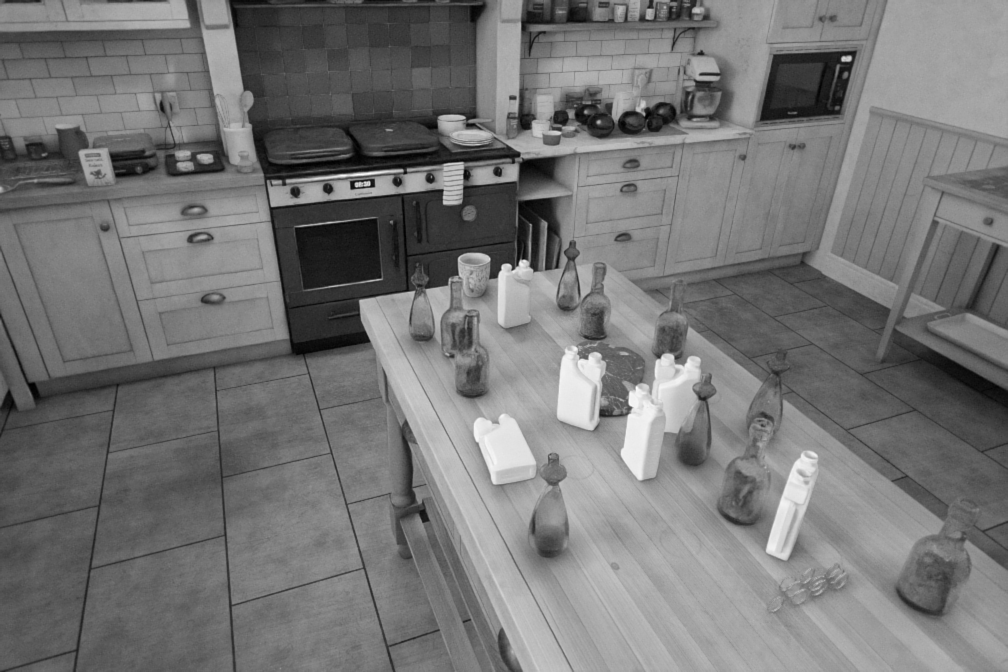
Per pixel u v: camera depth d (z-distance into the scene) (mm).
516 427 1272
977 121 3203
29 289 2650
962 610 977
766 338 3486
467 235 3198
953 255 3418
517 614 959
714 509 1145
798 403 2990
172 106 3023
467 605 1801
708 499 1166
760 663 899
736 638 931
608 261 3656
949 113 3319
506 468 1173
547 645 917
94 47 2843
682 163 3520
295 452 2647
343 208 2917
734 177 3693
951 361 3319
